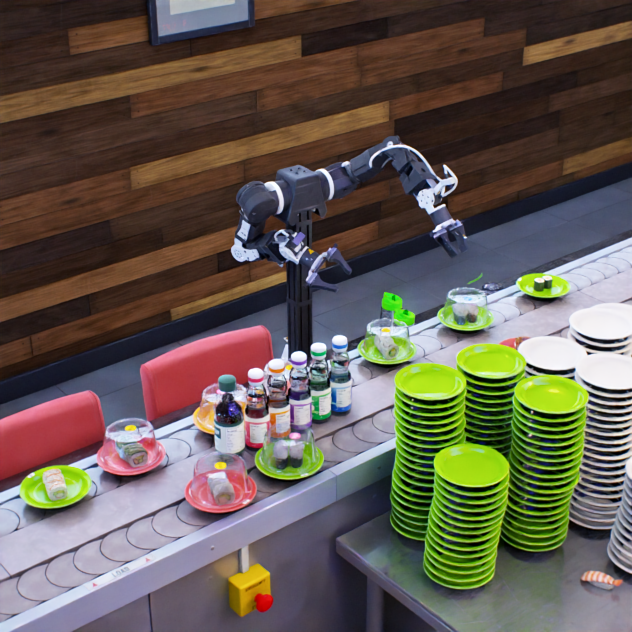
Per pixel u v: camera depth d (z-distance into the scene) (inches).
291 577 102.28
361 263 230.51
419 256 239.38
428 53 222.29
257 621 101.52
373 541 102.61
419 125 227.93
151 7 180.35
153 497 97.82
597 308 108.98
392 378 114.76
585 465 105.21
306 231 148.30
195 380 139.07
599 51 254.18
